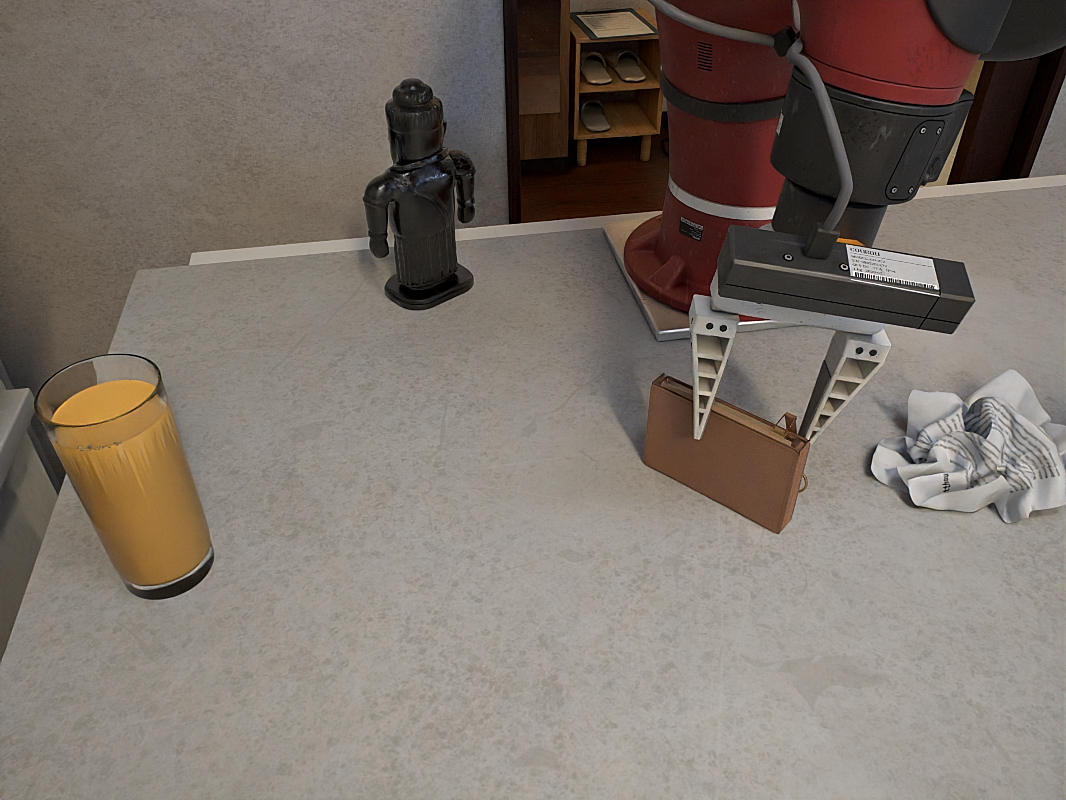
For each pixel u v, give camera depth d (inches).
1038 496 23.79
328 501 24.76
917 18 15.61
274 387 28.87
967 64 16.40
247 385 28.96
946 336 30.93
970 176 62.10
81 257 53.33
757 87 27.38
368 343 30.81
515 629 21.32
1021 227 37.21
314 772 18.51
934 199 39.32
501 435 26.93
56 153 49.33
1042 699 19.75
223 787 18.27
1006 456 24.20
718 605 21.84
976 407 24.99
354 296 33.24
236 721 19.44
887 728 19.22
